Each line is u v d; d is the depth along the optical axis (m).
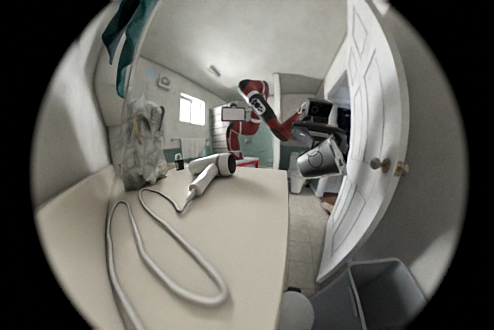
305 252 0.666
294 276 0.476
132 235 0.067
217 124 1.903
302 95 1.695
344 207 0.553
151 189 0.199
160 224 0.103
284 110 1.974
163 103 0.920
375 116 0.222
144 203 0.142
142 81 0.395
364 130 0.355
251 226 0.122
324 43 0.411
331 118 1.193
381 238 0.241
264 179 0.316
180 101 1.236
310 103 0.179
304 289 0.364
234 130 0.793
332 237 0.564
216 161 0.299
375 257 0.224
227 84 1.521
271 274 0.059
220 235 0.105
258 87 0.453
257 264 0.070
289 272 0.516
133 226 0.077
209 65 0.931
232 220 0.134
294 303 0.190
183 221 0.119
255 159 1.005
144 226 0.089
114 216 0.080
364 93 0.271
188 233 0.100
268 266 0.067
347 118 1.180
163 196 0.179
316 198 1.612
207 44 0.560
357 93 0.373
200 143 1.703
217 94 1.886
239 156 0.955
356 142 0.501
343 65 0.477
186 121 1.477
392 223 0.201
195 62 0.806
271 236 0.104
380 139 0.208
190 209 0.151
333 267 0.310
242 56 0.828
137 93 0.406
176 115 1.181
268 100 2.027
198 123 1.804
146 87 0.455
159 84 0.730
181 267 0.057
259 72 1.181
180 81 1.020
